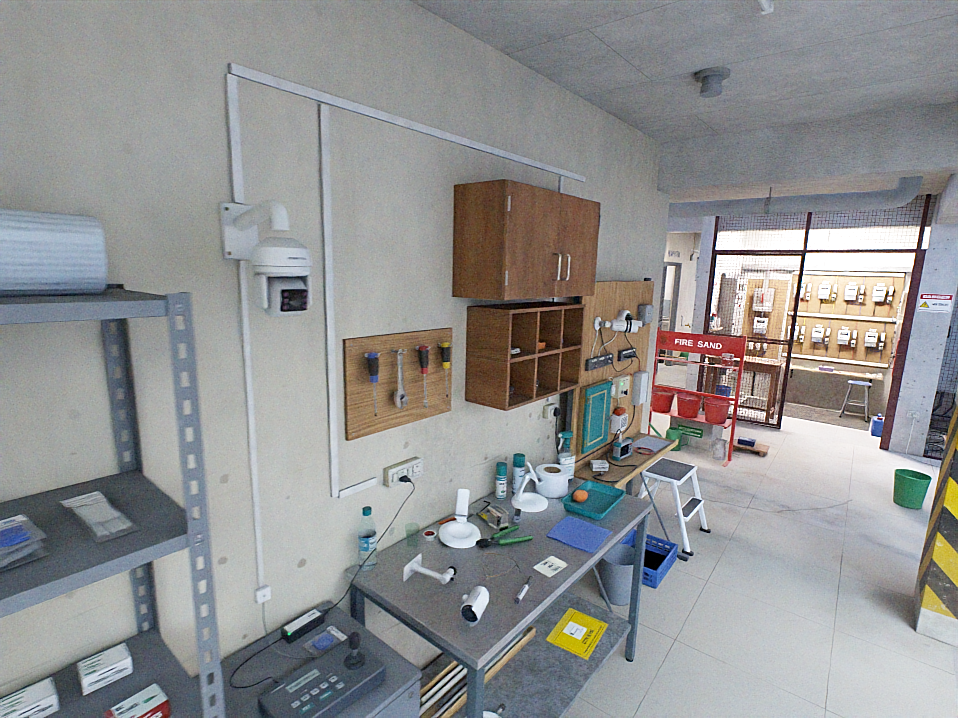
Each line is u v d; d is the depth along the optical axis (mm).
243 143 1272
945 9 1576
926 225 5096
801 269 5724
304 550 1587
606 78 2213
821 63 1999
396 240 1697
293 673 1314
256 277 1134
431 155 1764
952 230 4896
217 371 1302
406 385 1803
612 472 2694
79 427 1092
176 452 1252
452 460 2090
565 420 2806
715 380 6903
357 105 1493
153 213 1142
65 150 1010
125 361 1126
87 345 1083
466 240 1862
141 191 1119
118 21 1046
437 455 2013
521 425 2462
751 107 2546
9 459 1010
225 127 1234
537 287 1934
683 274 9807
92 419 1108
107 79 1045
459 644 1384
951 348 5901
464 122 1867
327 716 1220
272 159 1334
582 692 2009
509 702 1924
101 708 1019
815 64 2010
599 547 1888
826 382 7101
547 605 1594
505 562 1775
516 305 2126
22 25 938
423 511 1996
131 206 1108
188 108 1167
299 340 1470
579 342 2365
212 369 1291
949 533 2511
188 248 1208
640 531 2275
